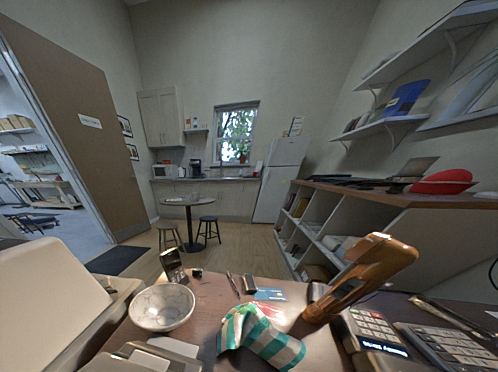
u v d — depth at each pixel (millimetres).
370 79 1189
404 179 627
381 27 1456
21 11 1097
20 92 1211
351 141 1598
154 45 2054
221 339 236
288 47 1843
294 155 2161
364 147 1404
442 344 242
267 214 2861
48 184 4171
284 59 1910
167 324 293
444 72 889
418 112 992
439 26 756
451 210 535
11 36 1026
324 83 1973
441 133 853
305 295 358
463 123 771
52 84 1253
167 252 313
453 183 615
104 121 1671
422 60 993
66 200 4464
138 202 2441
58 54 1234
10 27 1013
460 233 579
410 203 547
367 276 189
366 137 1401
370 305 328
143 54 2131
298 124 1959
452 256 645
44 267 219
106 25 1682
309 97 2081
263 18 1746
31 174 4680
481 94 782
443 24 746
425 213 558
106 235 2225
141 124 2473
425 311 311
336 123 1947
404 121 983
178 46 2016
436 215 555
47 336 238
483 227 550
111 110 1701
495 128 667
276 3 1667
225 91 2210
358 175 1417
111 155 1846
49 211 4647
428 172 882
